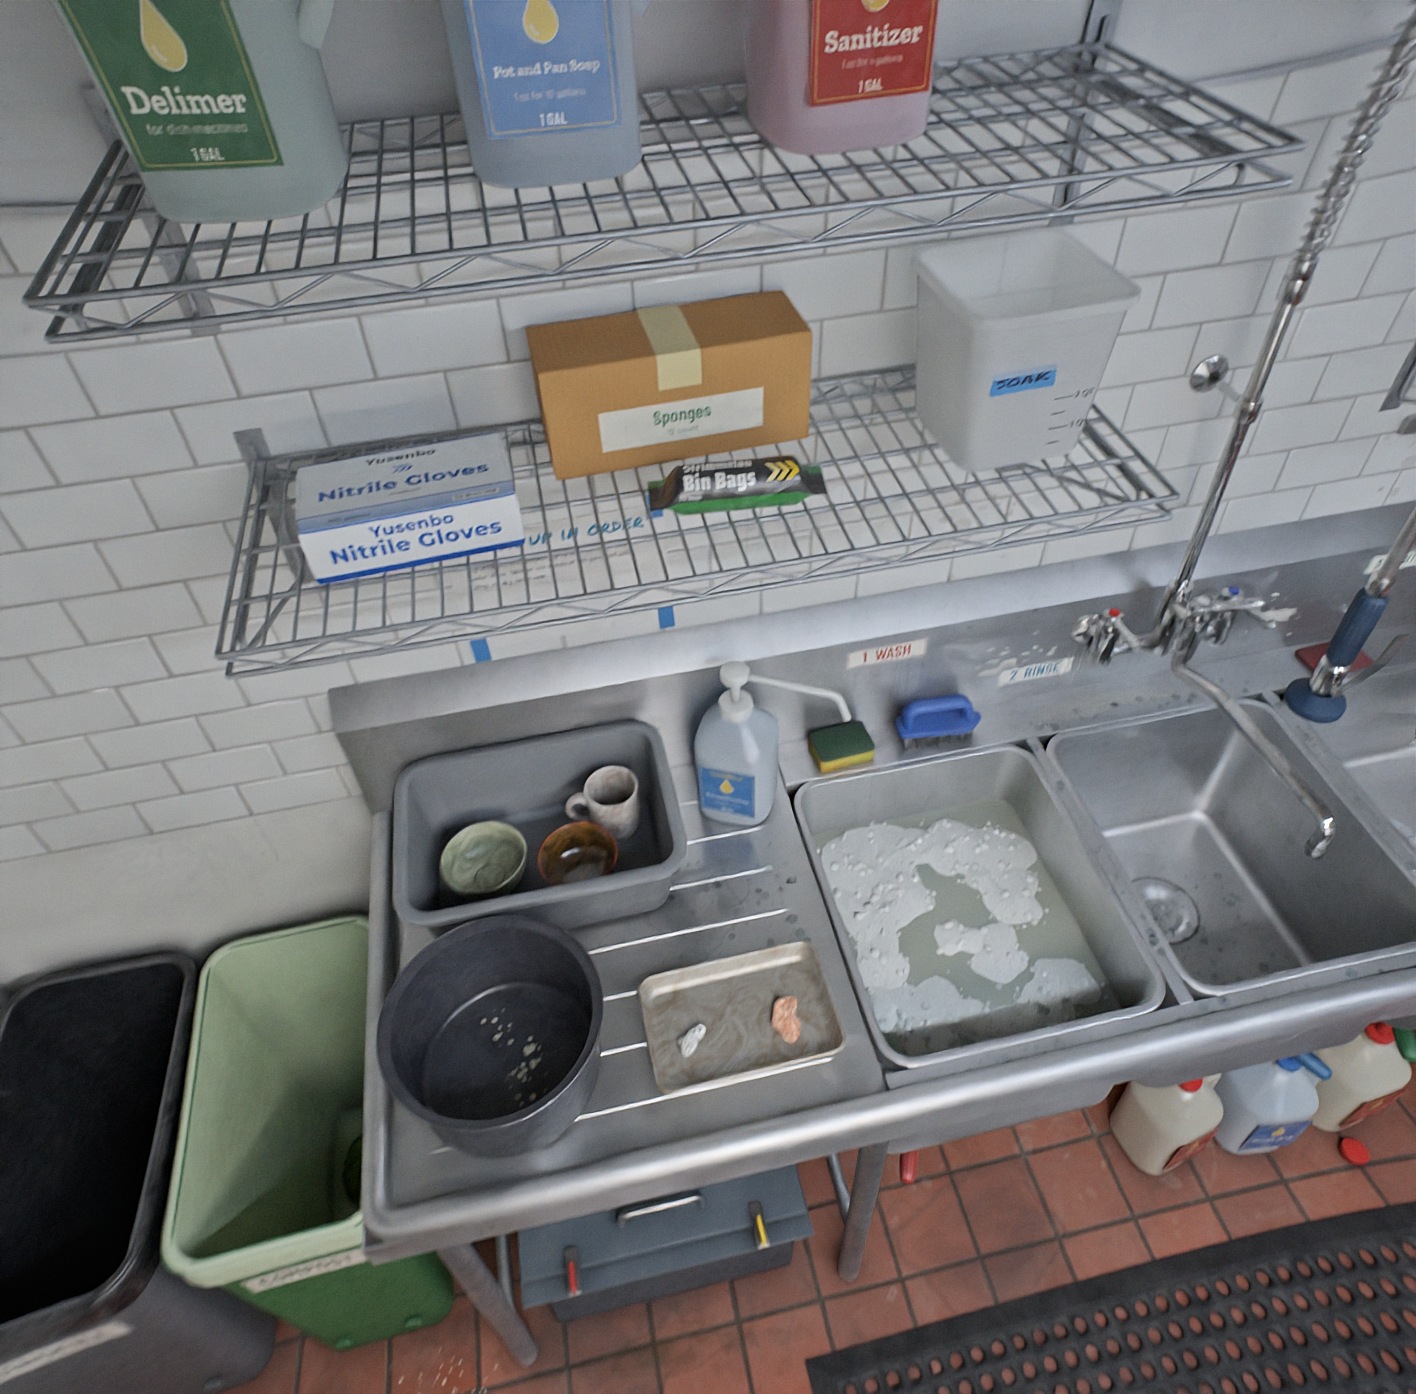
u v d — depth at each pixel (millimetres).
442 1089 1294
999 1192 2012
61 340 728
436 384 1174
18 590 1242
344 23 925
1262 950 1715
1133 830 1892
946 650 1605
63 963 1754
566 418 1080
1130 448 1140
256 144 747
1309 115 1179
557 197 1061
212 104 728
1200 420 1458
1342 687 1242
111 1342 1517
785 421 1150
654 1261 1668
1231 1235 1945
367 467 1044
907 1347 1827
